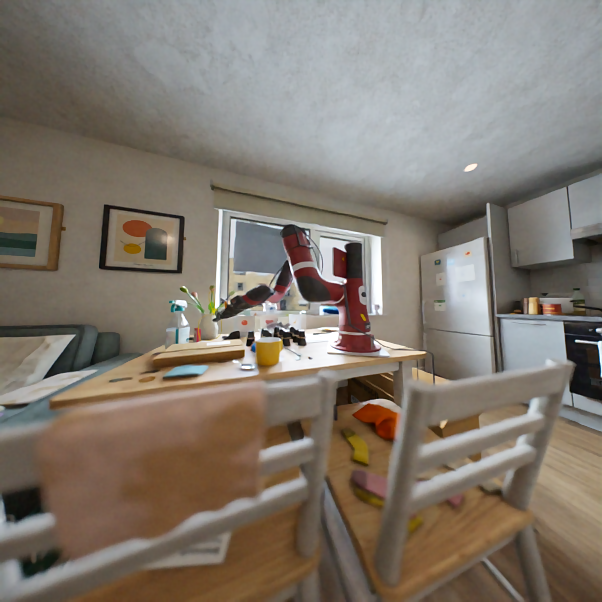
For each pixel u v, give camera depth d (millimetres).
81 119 946
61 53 698
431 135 1030
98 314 1014
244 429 180
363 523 307
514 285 1472
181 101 862
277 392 202
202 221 1229
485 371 1376
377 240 1813
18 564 409
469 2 579
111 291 1040
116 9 594
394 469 224
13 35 652
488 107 884
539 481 706
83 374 663
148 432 149
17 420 447
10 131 939
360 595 427
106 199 1058
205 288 1210
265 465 216
